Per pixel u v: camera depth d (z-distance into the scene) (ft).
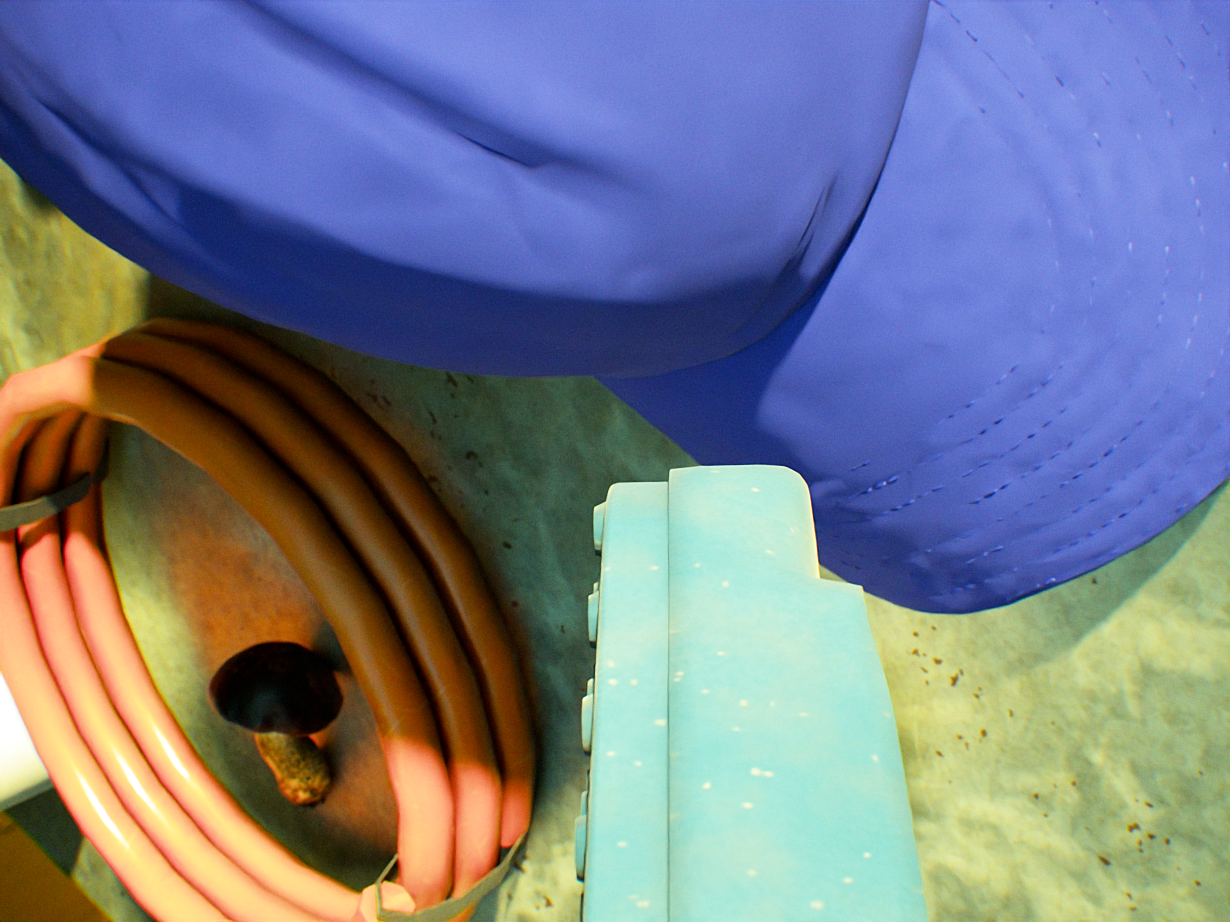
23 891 4.994
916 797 1.338
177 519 1.856
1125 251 0.970
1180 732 1.165
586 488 1.438
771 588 0.302
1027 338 0.999
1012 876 1.307
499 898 1.745
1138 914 1.245
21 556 1.849
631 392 1.168
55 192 0.950
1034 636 1.210
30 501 1.808
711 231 0.918
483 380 1.468
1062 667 1.205
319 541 1.471
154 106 0.839
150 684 1.938
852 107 0.917
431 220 0.869
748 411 1.103
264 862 1.862
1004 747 1.265
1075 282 0.979
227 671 1.718
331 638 1.758
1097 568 1.088
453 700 1.509
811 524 0.333
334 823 1.890
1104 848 1.242
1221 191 0.964
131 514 1.912
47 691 1.872
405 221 0.868
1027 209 0.962
